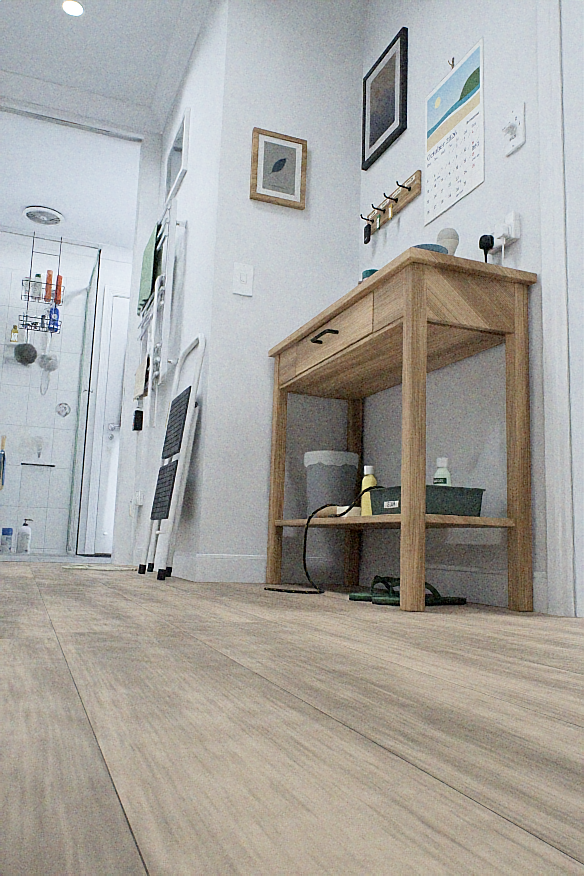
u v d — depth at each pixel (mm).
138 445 3570
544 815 353
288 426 2441
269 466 2397
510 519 1591
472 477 1850
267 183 2509
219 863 288
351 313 1859
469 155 1984
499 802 369
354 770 414
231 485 2339
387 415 2317
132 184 4550
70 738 458
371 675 721
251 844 307
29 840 303
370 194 2585
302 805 355
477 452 1839
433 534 2001
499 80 1889
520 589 1565
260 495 2372
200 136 2837
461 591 1835
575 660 873
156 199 3769
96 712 529
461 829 332
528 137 1753
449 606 1633
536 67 1747
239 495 2345
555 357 1572
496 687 681
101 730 480
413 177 2261
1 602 1348
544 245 1636
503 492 1726
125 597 1562
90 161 4289
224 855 295
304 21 2674
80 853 293
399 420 2240
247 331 2429
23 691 591
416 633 1091
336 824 333
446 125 2115
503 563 1703
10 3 3035
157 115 3758
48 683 626
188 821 330
